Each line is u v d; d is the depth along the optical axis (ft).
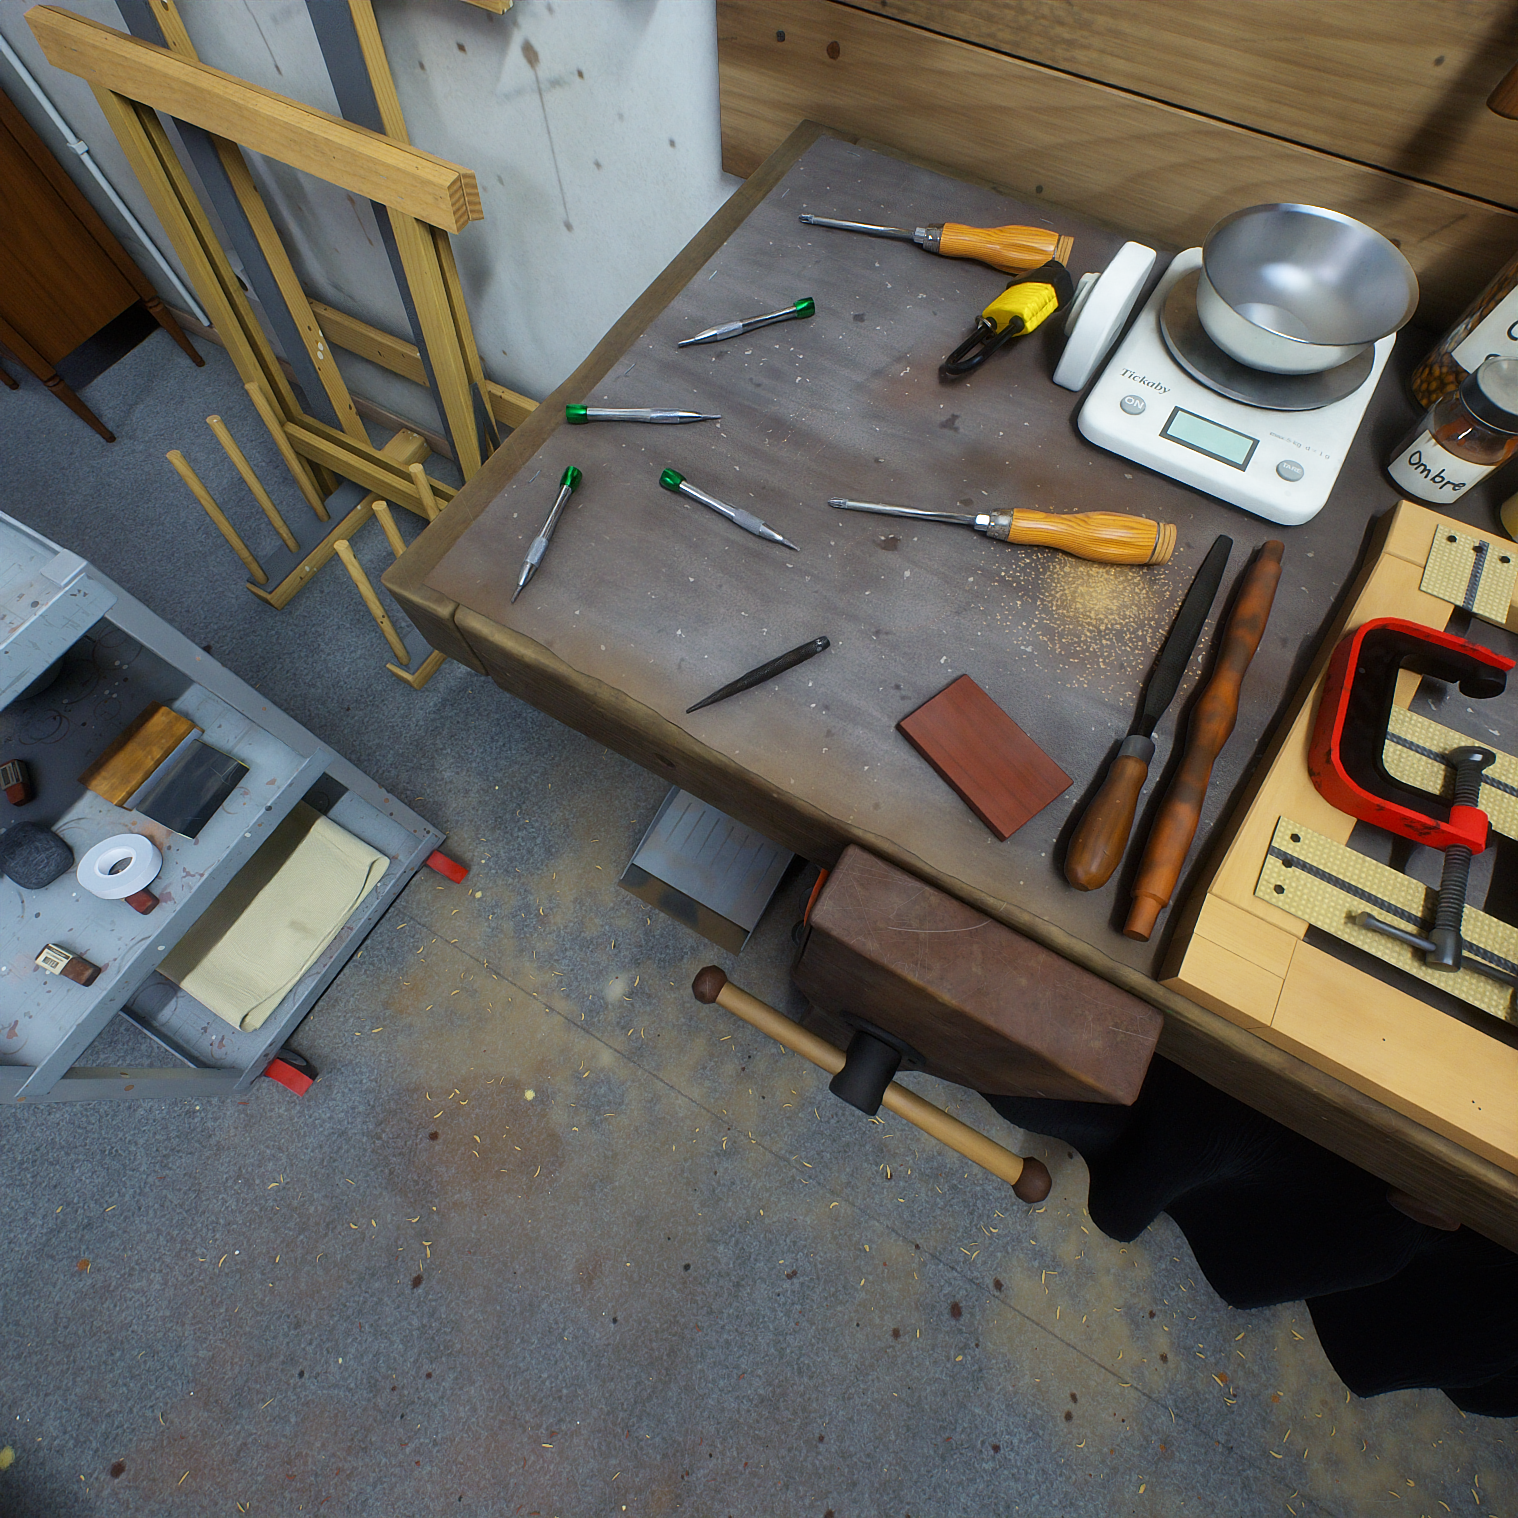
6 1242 3.655
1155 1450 3.353
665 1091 3.908
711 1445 3.360
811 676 1.551
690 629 1.594
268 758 3.006
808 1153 3.800
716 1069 3.948
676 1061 3.963
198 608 5.028
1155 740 1.495
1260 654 1.569
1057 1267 3.615
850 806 1.448
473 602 1.624
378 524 5.291
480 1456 3.346
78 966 2.662
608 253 3.243
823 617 1.604
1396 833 1.342
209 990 3.587
